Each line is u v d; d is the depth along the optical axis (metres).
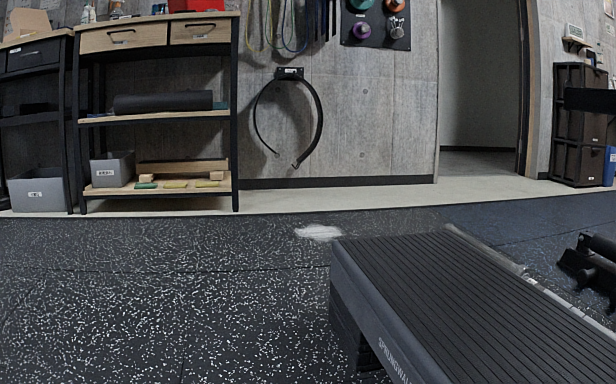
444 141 3.756
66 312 0.713
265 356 0.665
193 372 0.596
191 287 0.923
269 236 1.319
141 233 1.286
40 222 1.304
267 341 0.715
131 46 1.342
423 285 0.554
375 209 1.660
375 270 0.612
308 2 1.830
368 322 0.551
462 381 0.326
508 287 0.524
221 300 0.870
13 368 0.464
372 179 2.113
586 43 2.127
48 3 1.501
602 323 0.642
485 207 1.694
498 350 0.369
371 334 0.538
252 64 1.850
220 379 0.586
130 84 1.738
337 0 1.856
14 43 1.178
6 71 1.240
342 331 0.692
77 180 1.406
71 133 1.715
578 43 2.170
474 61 3.636
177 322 0.756
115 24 1.291
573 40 2.126
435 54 2.030
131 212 1.529
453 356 0.371
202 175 1.797
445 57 3.561
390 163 2.117
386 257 0.665
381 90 2.014
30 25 1.286
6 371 0.446
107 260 1.032
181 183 1.562
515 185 2.192
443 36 3.508
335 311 0.746
